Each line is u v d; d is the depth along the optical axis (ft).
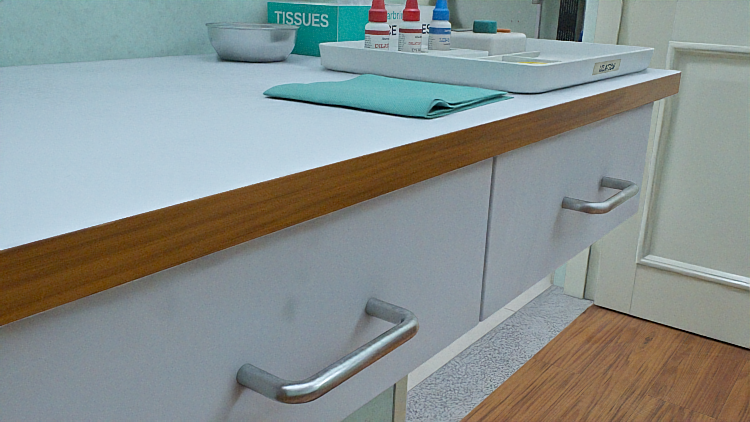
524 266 1.875
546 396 5.359
